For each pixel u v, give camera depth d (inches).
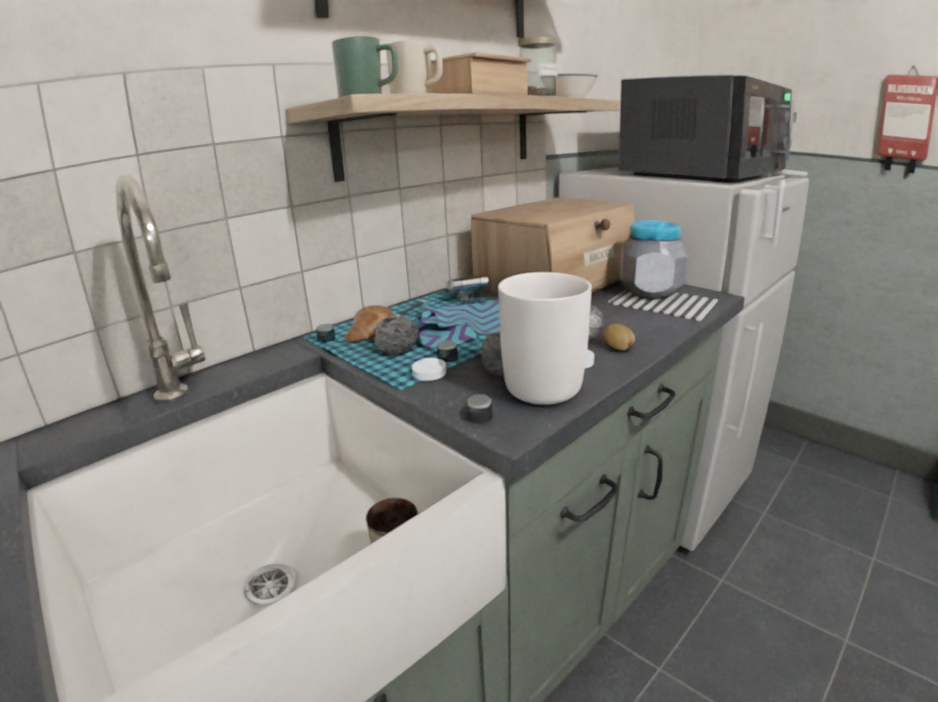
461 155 48.31
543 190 58.17
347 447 38.81
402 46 32.73
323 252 40.95
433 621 25.11
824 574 56.50
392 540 22.17
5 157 23.85
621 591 47.97
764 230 46.57
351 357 36.78
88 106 26.34
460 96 34.60
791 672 45.47
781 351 83.25
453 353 35.22
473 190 50.61
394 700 26.18
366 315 39.75
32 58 23.49
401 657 24.06
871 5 56.60
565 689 47.18
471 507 24.66
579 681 47.88
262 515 34.52
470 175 49.82
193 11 29.04
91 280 29.35
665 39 69.20
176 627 25.58
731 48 72.78
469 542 25.38
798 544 61.68
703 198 46.78
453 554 24.69
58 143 25.77
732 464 62.20
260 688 18.11
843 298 73.15
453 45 44.35
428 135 44.97
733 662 47.73
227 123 32.78
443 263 50.46
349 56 30.13
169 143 30.47
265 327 39.08
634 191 51.82
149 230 22.33
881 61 58.43
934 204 59.62
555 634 40.12
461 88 36.05
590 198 55.95
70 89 25.31
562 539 35.57
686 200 48.09
